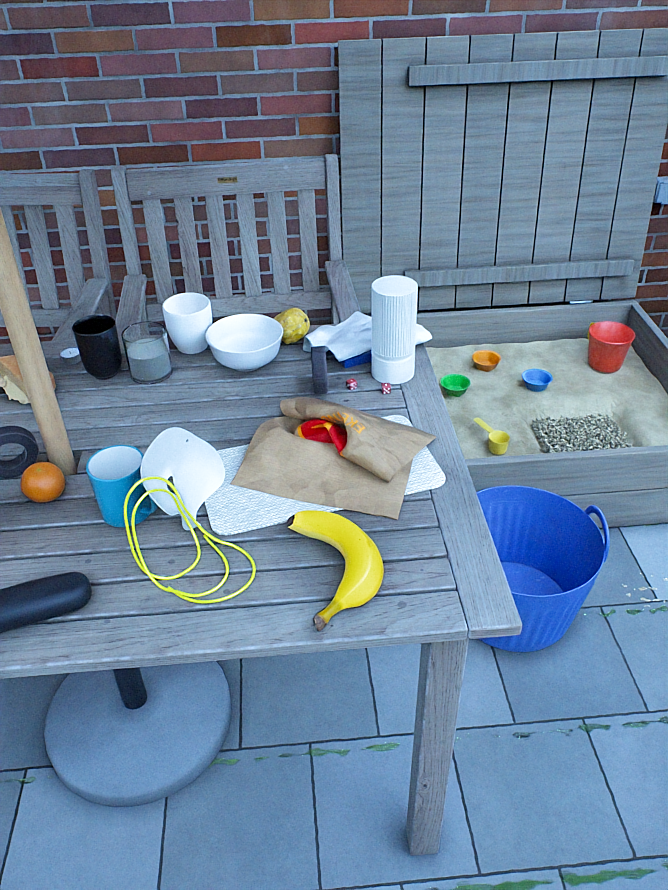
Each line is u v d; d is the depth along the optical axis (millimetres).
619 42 2209
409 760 1628
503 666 1807
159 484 1099
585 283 2588
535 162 2366
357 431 1197
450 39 2168
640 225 2499
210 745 1615
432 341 2631
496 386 2457
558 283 2580
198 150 2344
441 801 1351
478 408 2366
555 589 1977
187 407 1371
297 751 1649
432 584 1038
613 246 2529
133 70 2192
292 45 2189
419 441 1251
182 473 1150
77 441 1299
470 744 1654
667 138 2448
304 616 999
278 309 2090
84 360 1411
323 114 2311
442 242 2472
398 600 1017
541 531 1977
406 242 2462
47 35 2120
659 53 2234
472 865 1461
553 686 1763
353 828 1519
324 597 1026
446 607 1006
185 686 1705
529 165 2369
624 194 2441
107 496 1091
